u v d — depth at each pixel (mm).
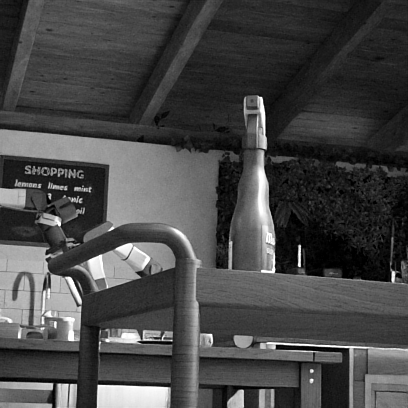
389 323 1290
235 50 5821
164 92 5937
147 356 3020
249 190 1361
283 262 6223
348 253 6393
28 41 5347
